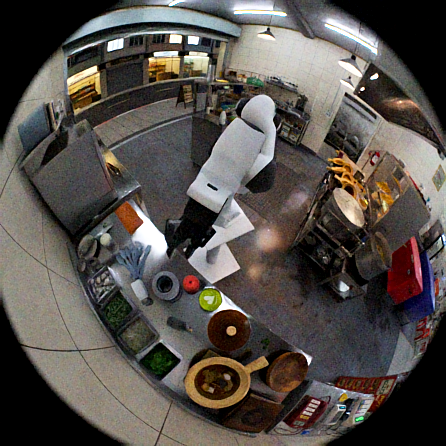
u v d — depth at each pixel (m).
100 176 0.615
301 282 1.578
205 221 0.321
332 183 1.522
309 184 2.669
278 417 0.286
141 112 3.878
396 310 1.279
